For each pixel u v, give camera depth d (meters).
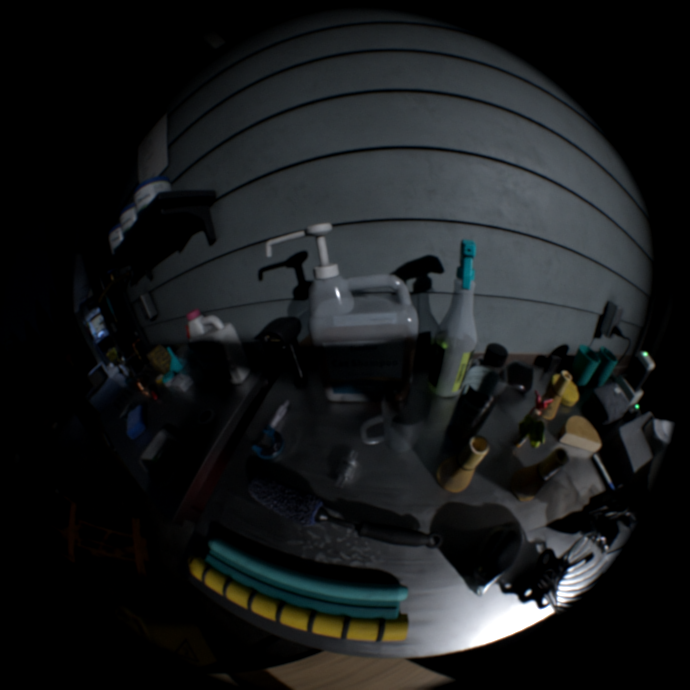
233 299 0.489
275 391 0.470
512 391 0.333
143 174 0.239
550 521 0.093
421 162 0.225
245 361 0.523
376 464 0.287
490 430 0.280
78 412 0.462
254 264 0.422
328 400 0.424
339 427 0.361
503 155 0.146
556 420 0.227
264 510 0.233
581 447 0.144
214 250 0.408
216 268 0.447
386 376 0.349
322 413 0.396
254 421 0.395
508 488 0.181
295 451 0.327
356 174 0.268
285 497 0.214
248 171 0.278
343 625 0.065
